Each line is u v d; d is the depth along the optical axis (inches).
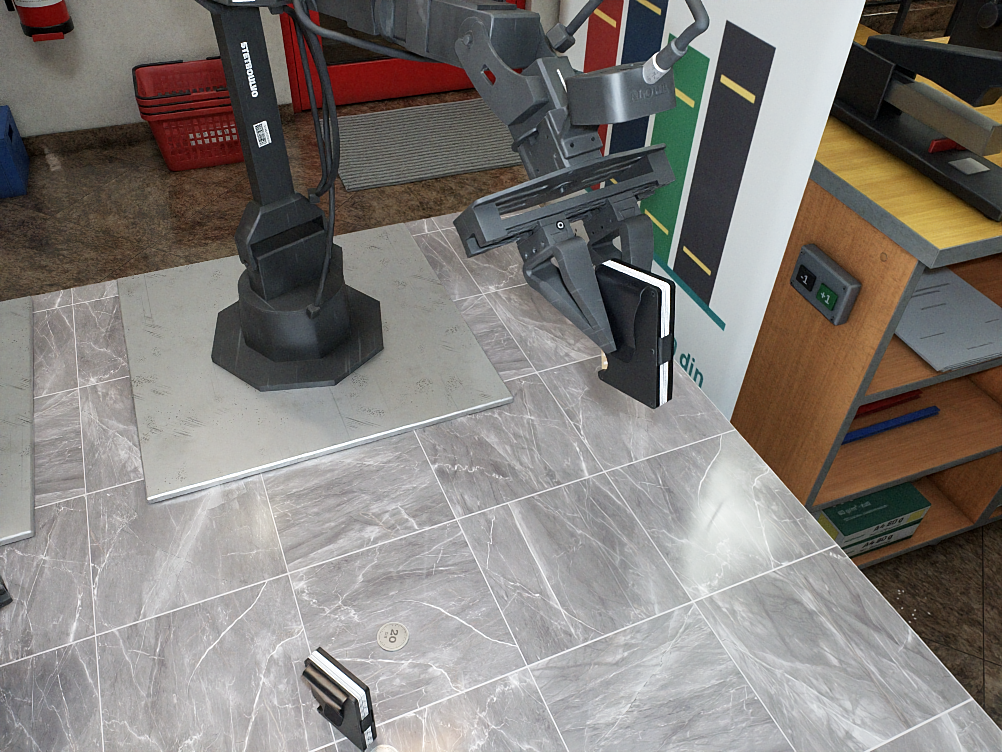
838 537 60.53
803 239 46.89
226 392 36.32
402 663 27.36
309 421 35.12
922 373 48.10
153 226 102.02
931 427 59.20
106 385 36.99
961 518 66.45
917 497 62.59
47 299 41.58
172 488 32.18
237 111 31.59
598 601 29.34
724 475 33.98
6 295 90.73
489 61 19.49
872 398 46.87
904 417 59.31
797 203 34.90
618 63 45.40
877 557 63.35
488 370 37.89
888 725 26.23
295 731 25.57
